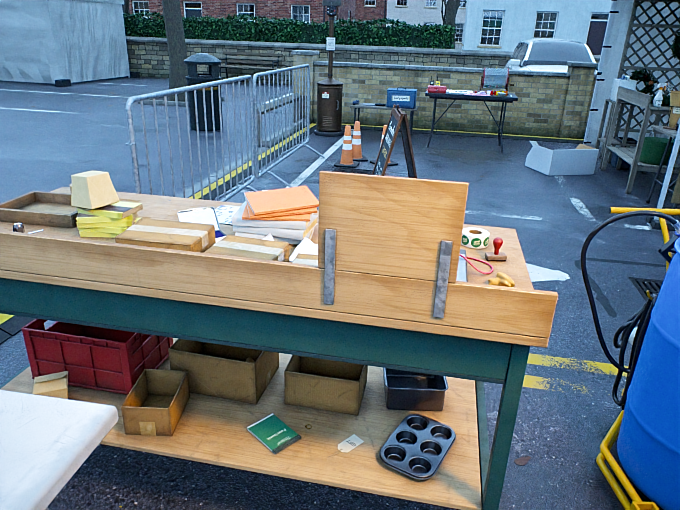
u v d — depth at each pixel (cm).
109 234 168.8
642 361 174.2
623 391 221.2
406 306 124.6
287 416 180.3
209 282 132.8
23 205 192.0
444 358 131.7
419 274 120.9
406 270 121.2
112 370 184.6
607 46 677.2
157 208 197.4
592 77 796.8
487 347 128.3
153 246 141.5
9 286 150.7
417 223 116.6
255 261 128.2
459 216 114.2
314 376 178.8
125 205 172.1
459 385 199.4
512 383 130.0
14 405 108.8
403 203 115.5
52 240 137.5
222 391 186.4
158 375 184.6
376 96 873.9
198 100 795.3
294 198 170.8
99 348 182.2
